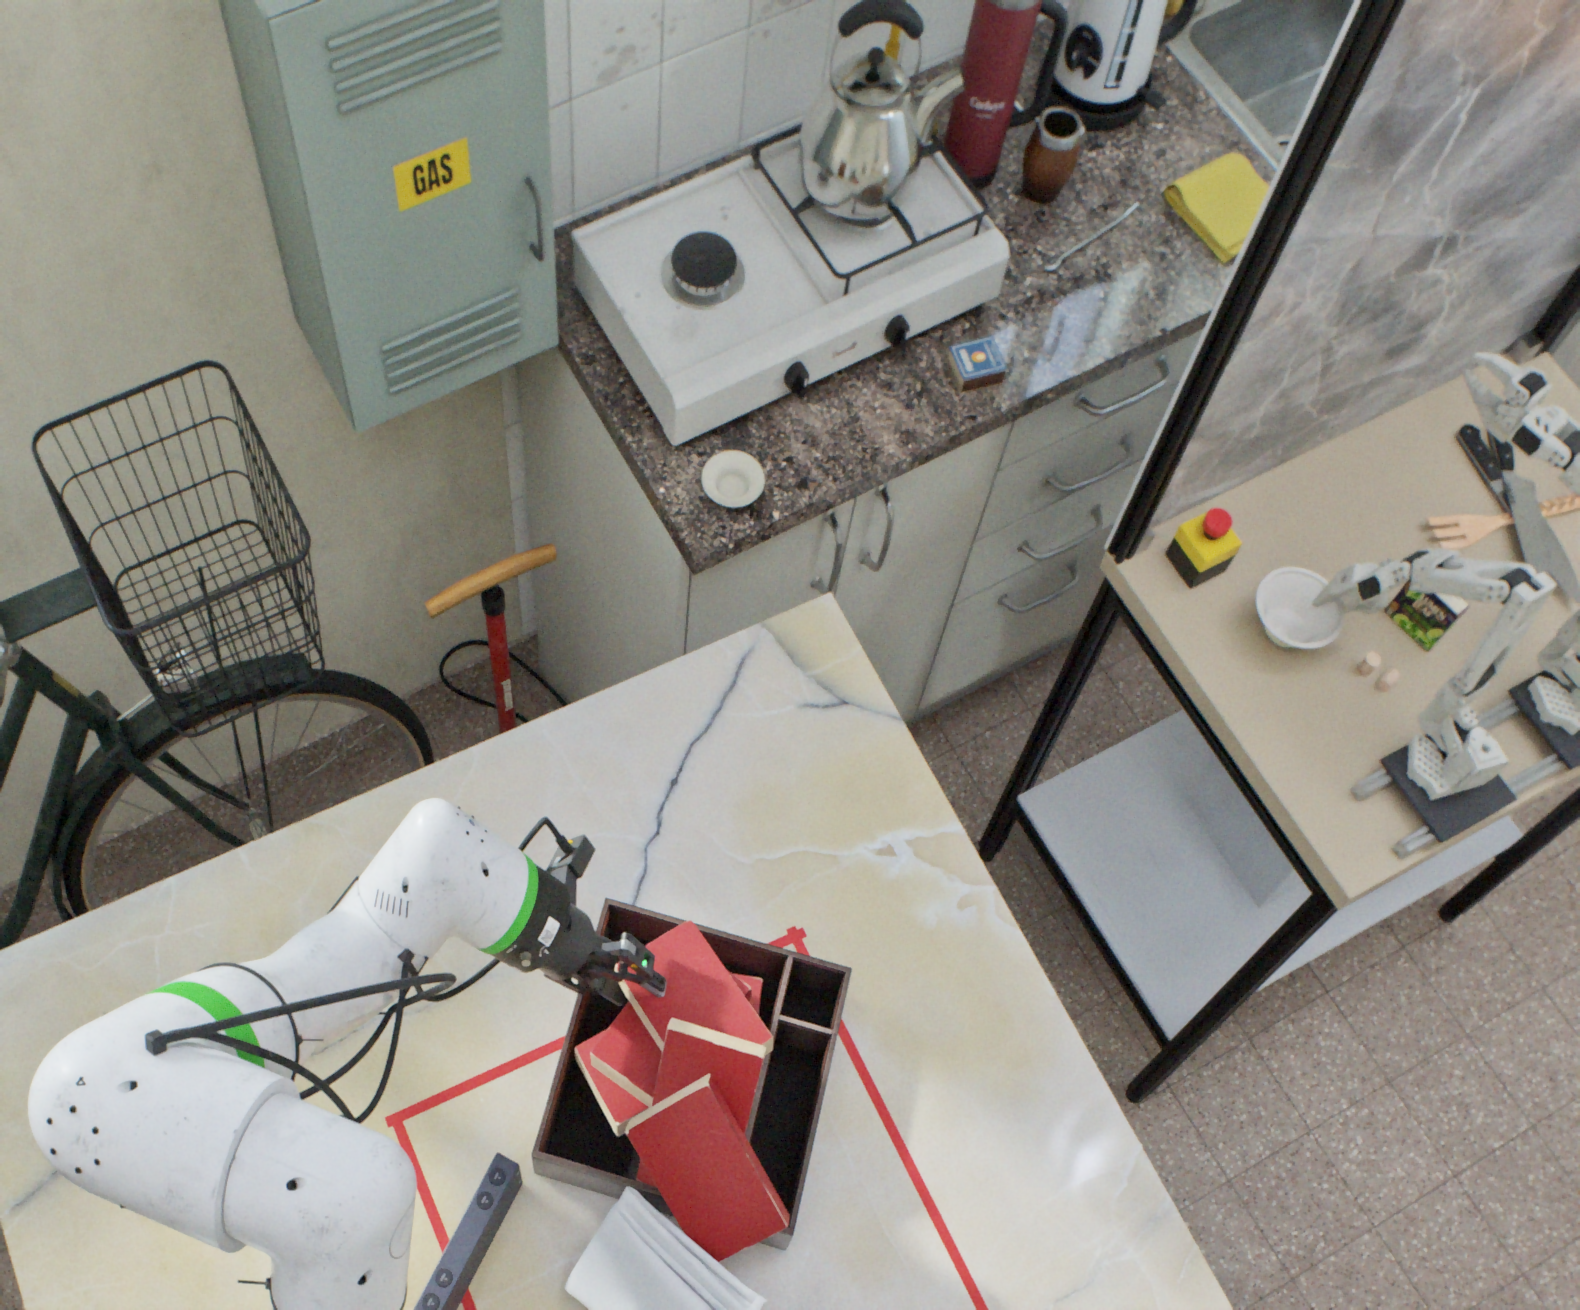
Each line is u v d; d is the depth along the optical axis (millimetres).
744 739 1667
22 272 1599
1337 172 1439
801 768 1654
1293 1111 2440
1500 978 2524
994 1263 1461
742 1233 1389
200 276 1714
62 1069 873
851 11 1603
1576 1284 2342
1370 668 1804
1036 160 1873
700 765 1655
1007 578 2280
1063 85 1954
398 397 1751
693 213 1812
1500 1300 2332
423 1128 1507
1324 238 1527
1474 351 1943
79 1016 1548
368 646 2436
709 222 1807
